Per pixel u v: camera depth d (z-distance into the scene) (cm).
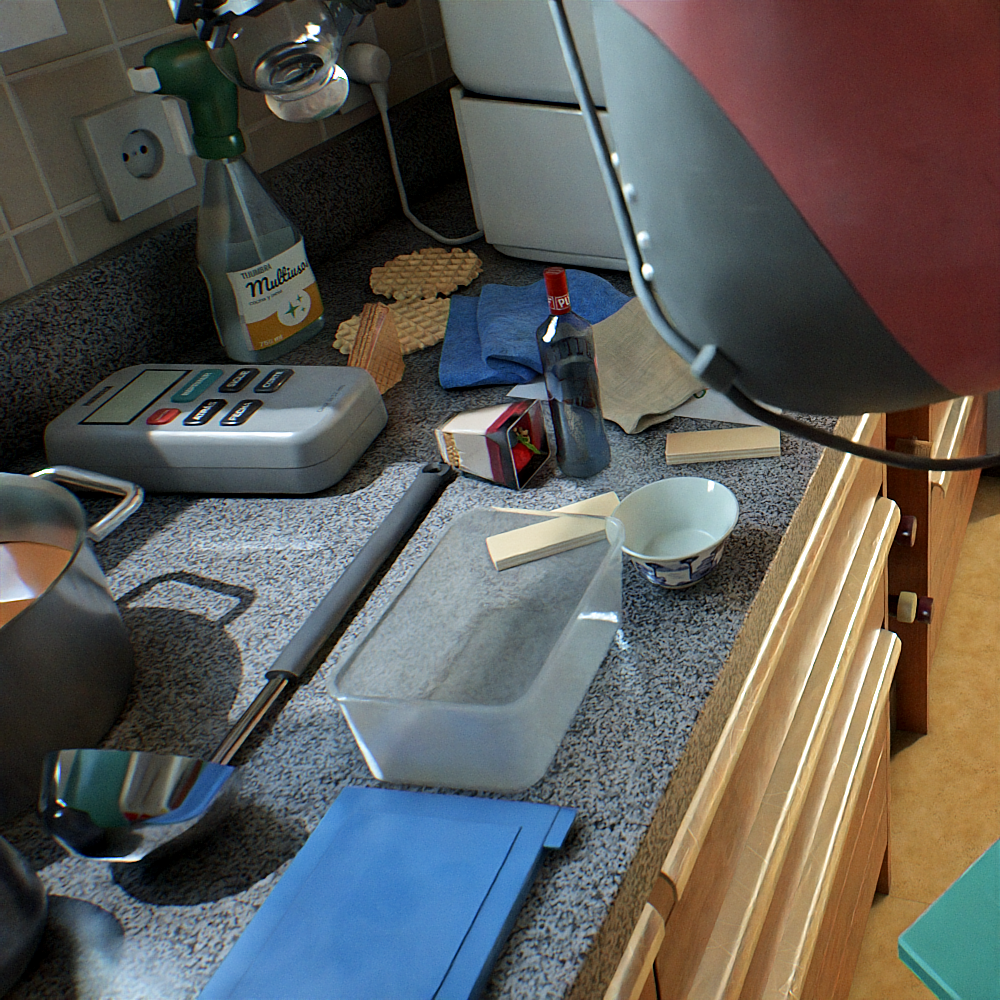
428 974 52.7
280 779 63.2
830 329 33.7
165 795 55.4
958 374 36.2
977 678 189.3
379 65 120.9
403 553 79.3
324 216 117.8
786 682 92.7
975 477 213.0
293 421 84.2
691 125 32.0
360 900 55.8
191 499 84.4
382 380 96.5
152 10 98.8
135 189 97.4
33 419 89.5
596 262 115.6
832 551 104.3
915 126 32.2
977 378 36.8
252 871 58.5
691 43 31.2
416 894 56.0
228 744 64.1
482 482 86.3
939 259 33.2
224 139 94.6
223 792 57.8
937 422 160.1
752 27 30.9
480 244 122.8
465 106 110.7
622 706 67.5
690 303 34.8
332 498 84.6
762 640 77.9
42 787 55.2
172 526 81.8
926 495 158.4
